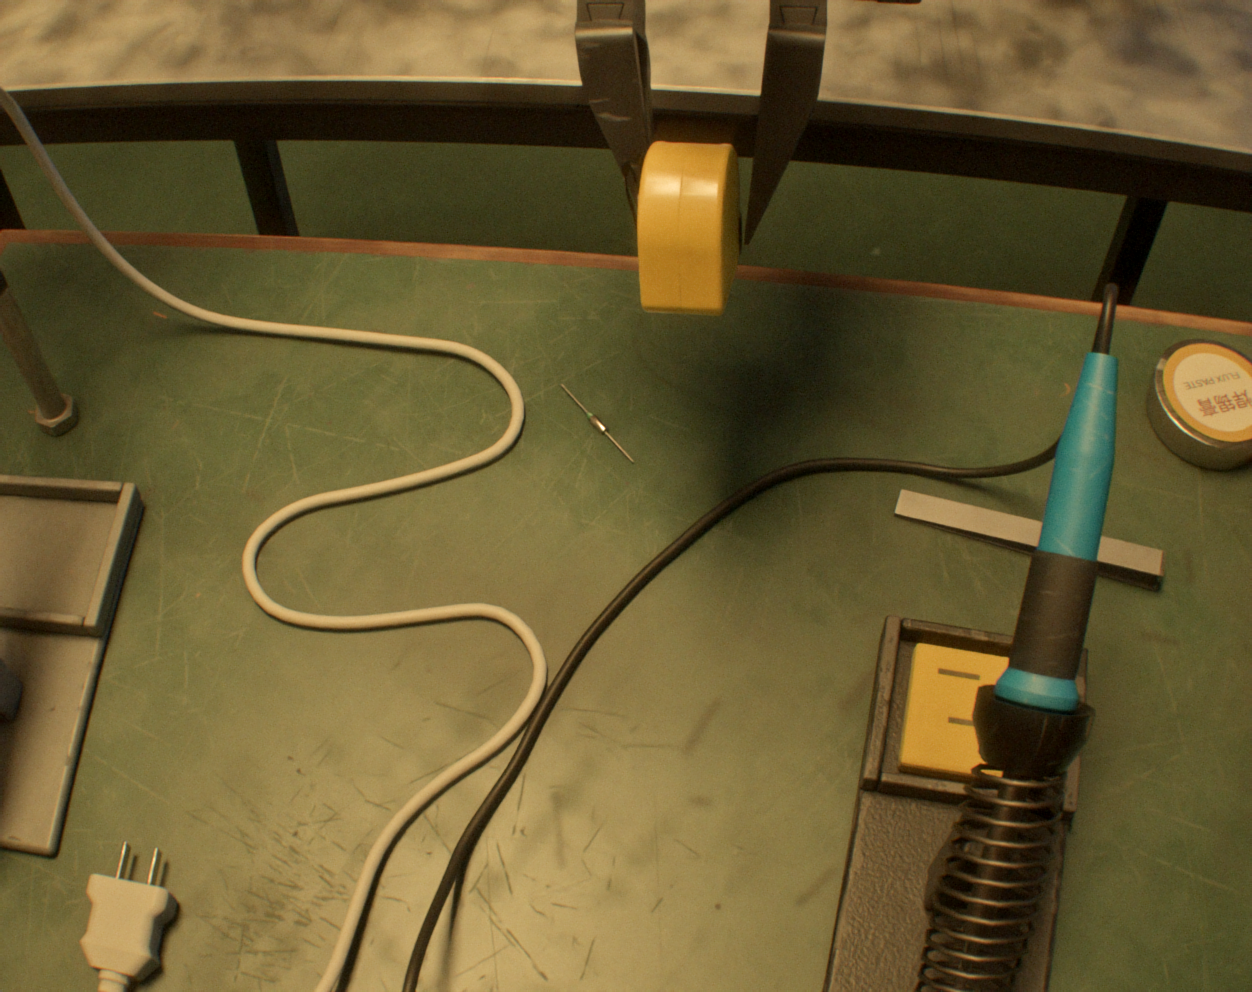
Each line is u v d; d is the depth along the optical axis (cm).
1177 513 55.1
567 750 49.8
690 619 52.8
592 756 49.7
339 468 56.9
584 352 60.1
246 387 59.3
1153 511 55.2
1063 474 38.6
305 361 60.1
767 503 55.6
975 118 66.1
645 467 56.7
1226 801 47.8
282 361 60.1
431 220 173.0
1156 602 52.7
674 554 54.0
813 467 56.0
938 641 50.9
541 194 175.3
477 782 49.1
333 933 45.9
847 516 55.3
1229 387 56.5
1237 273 167.9
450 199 175.1
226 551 54.7
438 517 55.5
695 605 53.1
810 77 43.3
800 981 44.8
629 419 58.0
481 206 174.2
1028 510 55.3
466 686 51.3
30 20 72.7
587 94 44.6
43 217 176.2
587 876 47.1
